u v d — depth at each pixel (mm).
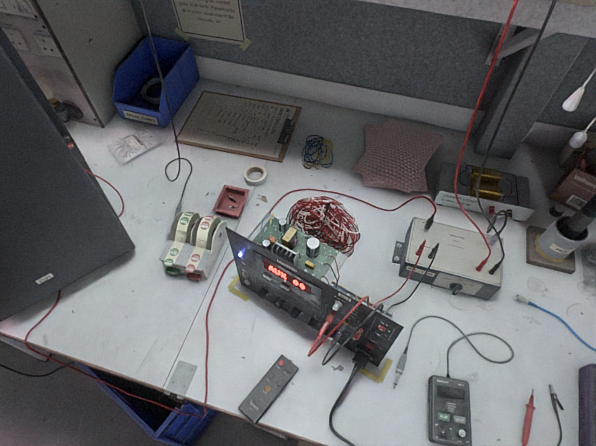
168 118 1178
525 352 823
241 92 1267
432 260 795
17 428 1494
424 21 957
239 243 728
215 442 1468
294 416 760
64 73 1036
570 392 781
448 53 1002
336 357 819
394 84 1120
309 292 709
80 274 857
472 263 854
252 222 1000
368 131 1156
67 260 806
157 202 1034
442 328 851
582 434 728
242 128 1171
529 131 1106
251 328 853
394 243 965
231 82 1285
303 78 1189
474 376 798
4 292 765
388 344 690
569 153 1056
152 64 1284
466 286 861
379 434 743
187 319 864
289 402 773
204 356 821
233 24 1117
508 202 981
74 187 696
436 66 1040
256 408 755
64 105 1130
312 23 1046
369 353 770
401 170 1040
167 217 1009
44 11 898
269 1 1032
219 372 804
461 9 560
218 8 1091
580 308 874
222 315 869
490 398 776
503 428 747
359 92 1170
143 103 1233
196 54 1242
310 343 835
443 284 883
